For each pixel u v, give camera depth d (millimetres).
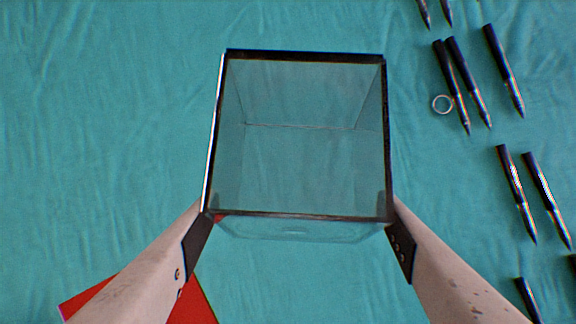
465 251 506
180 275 114
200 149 538
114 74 556
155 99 549
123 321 80
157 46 557
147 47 558
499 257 503
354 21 545
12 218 543
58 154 549
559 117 516
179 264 113
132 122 547
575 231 501
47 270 533
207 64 550
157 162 540
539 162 512
